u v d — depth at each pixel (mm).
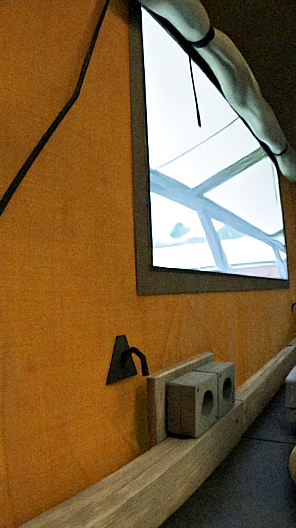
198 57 733
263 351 957
